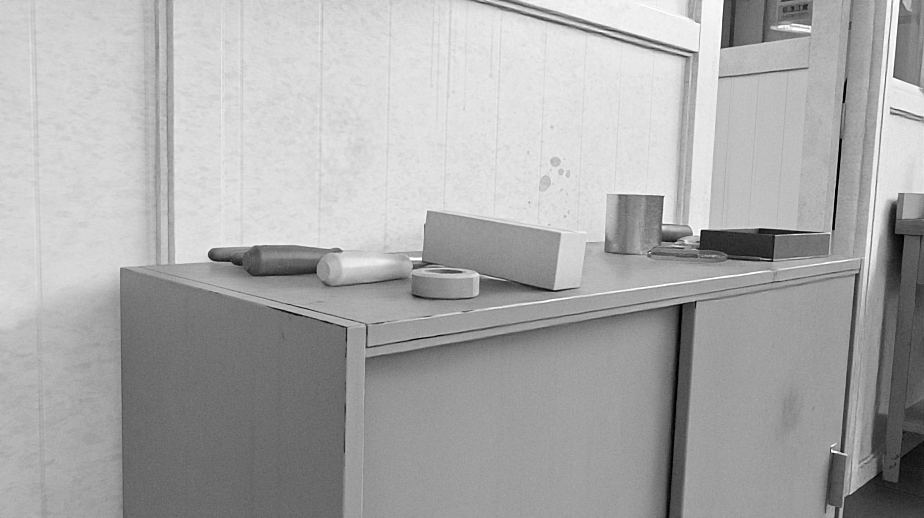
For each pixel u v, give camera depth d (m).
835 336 1.077
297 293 0.597
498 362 0.614
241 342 0.565
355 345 0.477
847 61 4.018
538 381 0.652
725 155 2.510
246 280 0.660
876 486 2.367
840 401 1.117
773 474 0.970
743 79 2.445
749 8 4.375
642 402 0.774
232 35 0.807
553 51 1.174
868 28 2.149
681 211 1.468
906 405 2.696
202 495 0.623
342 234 0.930
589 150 1.262
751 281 0.861
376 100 0.947
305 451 0.511
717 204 2.541
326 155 0.903
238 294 0.582
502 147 1.114
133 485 0.725
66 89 0.700
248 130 0.830
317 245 0.907
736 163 2.476
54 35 0.688
